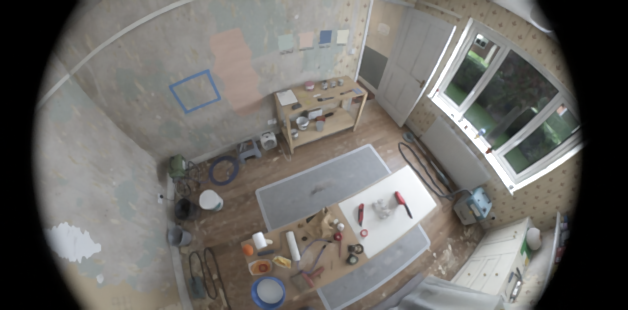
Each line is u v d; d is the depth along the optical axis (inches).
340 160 93.38
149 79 42.30
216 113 72.32
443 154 83.01
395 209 48.55
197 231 68.44
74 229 14.59
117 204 36.06
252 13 44.15
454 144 73.24
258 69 64.75
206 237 67.21
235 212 75.78
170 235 58.66
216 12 38.20
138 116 49.39
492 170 54.16
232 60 55.92
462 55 55.10
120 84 35.38
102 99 33.11
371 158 93.95
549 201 22.03
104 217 27.86
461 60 57.05
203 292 50.29
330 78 86.48
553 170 20.75
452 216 69.97
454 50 54.18
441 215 71.25
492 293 22.08
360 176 87.29
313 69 77.05
